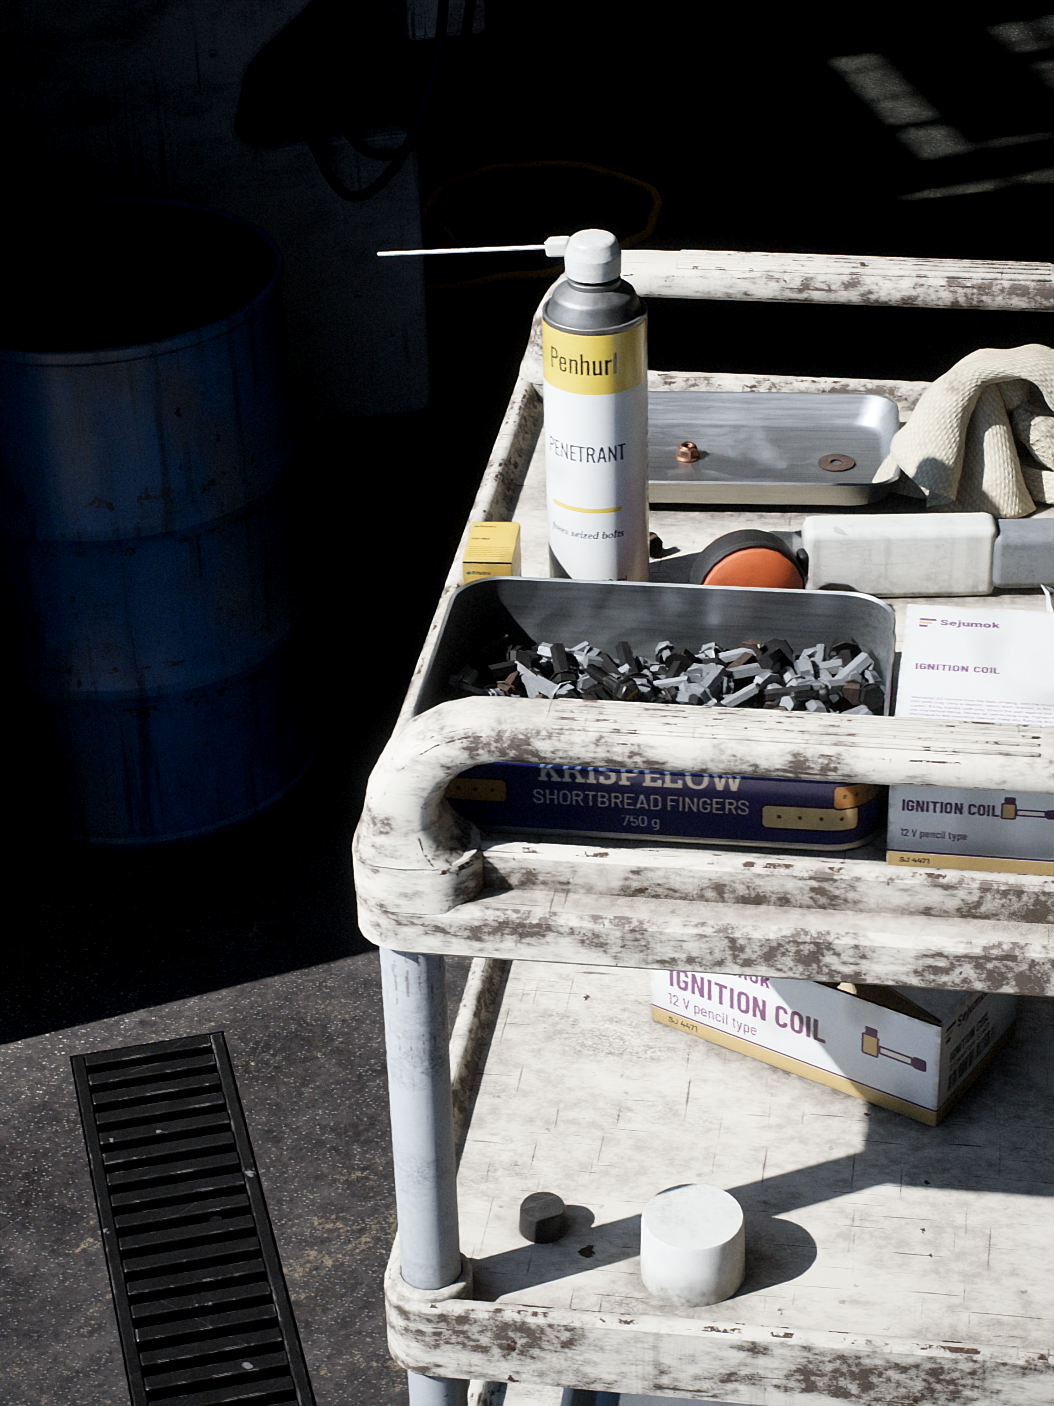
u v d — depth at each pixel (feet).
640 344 6.238
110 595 10.181
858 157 15.926
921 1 17.932
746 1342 6.175
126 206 10.772
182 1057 9.777
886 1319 6.267
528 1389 7.641
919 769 5.439
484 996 7.169
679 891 5.715
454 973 10.060
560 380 6.255
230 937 10.263
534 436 7.282
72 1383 8.508
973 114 16.394
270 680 10.676
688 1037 7.070
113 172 11.761
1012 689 5.763
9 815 10.835
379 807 5.645
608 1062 7.000
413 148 11.801
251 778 10.771
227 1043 9.779
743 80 16.918
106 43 11.498
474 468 13.088
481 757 5.565
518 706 5.585
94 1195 9.284
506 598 6.328
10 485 10.022
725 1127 6.795
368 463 12.925
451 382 13.803
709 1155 6.716
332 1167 9.253
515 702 5.599
